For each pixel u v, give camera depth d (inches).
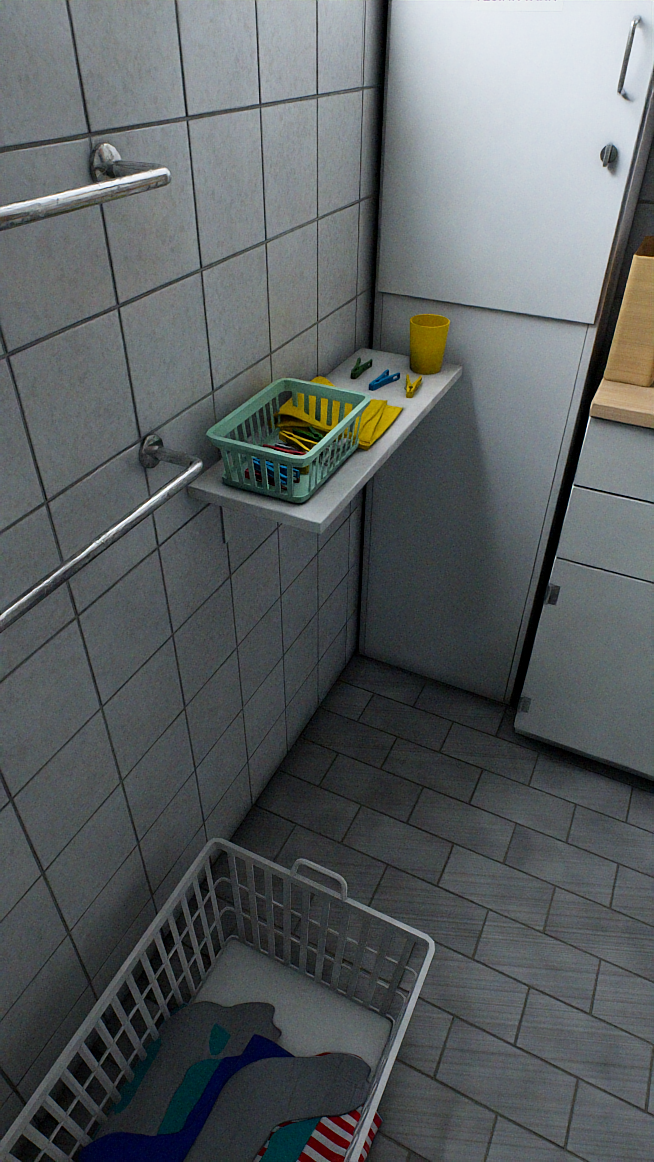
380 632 71.35
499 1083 44.64
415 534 62.85
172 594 39.78
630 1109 43.63
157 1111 41.38
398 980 44.79
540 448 53.44
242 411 38.57
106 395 30.69
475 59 41.79
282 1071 43.93
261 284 39.27
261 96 34.67
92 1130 42.61
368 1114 35.11
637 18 36.96
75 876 38.79
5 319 25.08
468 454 56.33
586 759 64.18
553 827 58.75
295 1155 40.91
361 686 70.89
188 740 46.33
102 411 30.74
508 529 58.45
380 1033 46.64
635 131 40.34
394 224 48.90
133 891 45.23
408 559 64.72
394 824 58.85
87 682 35.02
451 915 52.95
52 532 30.07
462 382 53.30
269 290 40.17
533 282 47.03
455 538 61.23
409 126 45.22
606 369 46.15
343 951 46.12
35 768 33.26
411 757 64.17
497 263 47.36
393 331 53.49
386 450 41.35
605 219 43.31
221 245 35.06
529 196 44.41
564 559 51.53
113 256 28.85
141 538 35.76
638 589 50.06
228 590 45.61
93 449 30.89
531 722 61.43
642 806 60.37
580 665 55.84
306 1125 42.02
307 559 56.05
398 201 47.97
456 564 62.68
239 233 36.13
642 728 56.55
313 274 44.26
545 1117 43.29
